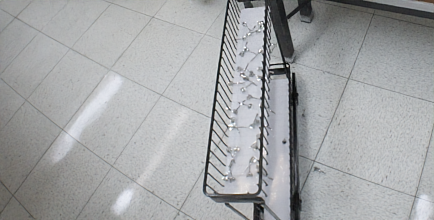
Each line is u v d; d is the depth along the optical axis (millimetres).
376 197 875
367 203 869
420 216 815
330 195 903
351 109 1077
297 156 946
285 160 973
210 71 1278
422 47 1186
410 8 813
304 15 1335
